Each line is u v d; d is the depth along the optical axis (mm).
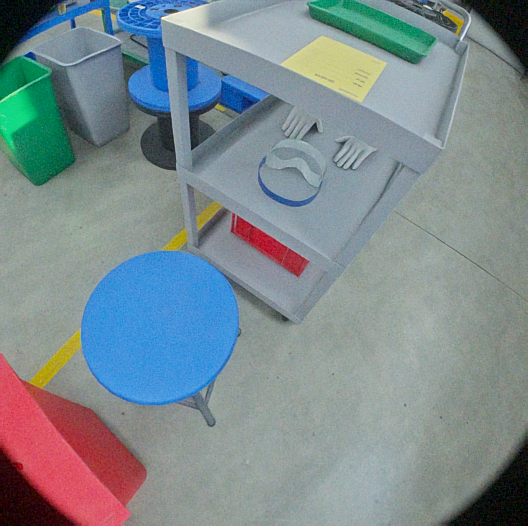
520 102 2781
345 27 570
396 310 1115
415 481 803
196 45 398
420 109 442
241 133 803
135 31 825
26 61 951
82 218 1114
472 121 2128
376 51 550
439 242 1344
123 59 1800
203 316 533
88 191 1187
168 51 436
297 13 603
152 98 1062
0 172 1171
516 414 948
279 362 946
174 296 544
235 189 689
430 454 851
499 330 1138
